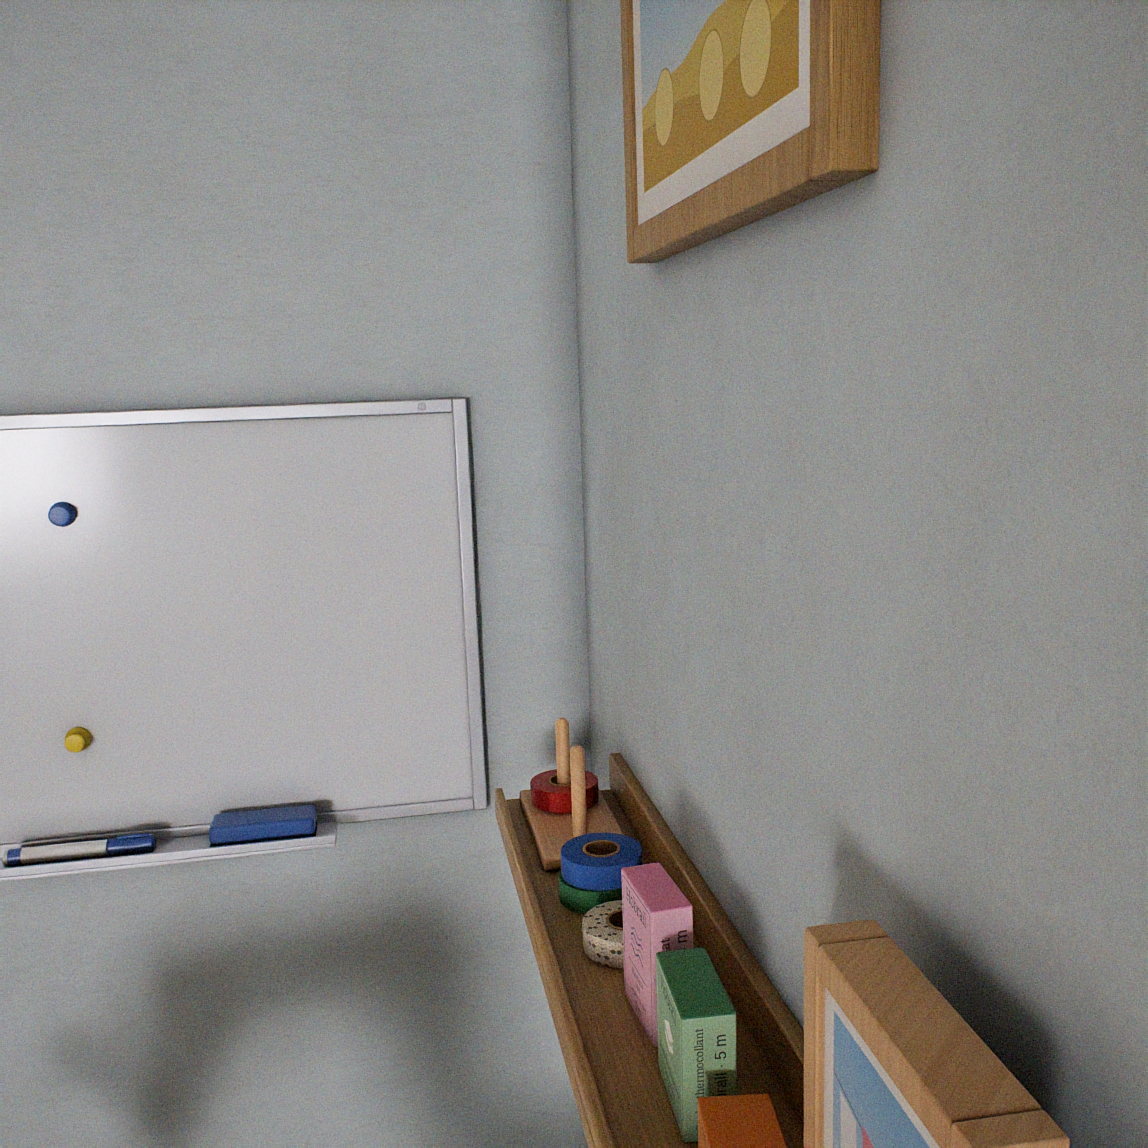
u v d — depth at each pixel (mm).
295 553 1083
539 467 1121
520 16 1044
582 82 1000
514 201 1072
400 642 1117
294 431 1063
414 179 1052
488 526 1122
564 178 1077
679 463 760
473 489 1113
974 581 389
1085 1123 345
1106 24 302
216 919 1141
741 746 664
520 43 1049
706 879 761
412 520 1098
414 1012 1198
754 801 647
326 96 1026
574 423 1120
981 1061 343
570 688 1167
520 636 1148
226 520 1066
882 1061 361
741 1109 521
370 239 1054
